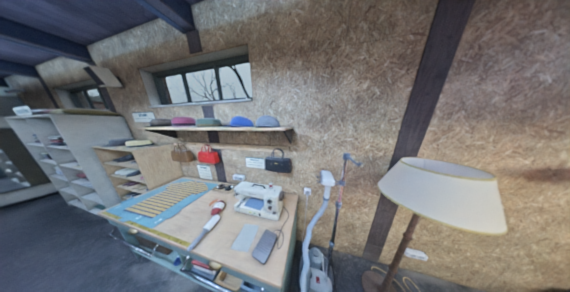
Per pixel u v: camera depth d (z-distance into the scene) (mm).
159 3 685
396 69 641
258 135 1005
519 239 716
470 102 601
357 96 727
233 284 813
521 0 476
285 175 1052
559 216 636
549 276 730
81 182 1455
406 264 983
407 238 655
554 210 635
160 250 998
